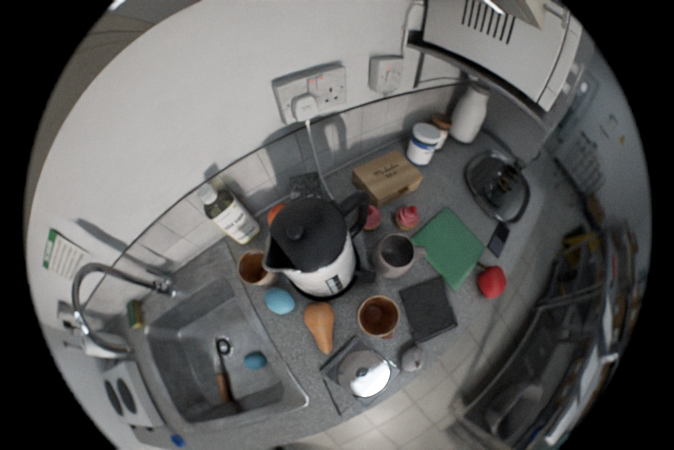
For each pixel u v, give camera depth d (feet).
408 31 0.934
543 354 2.089
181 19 0.289
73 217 0.374
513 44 0.444
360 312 1.081
